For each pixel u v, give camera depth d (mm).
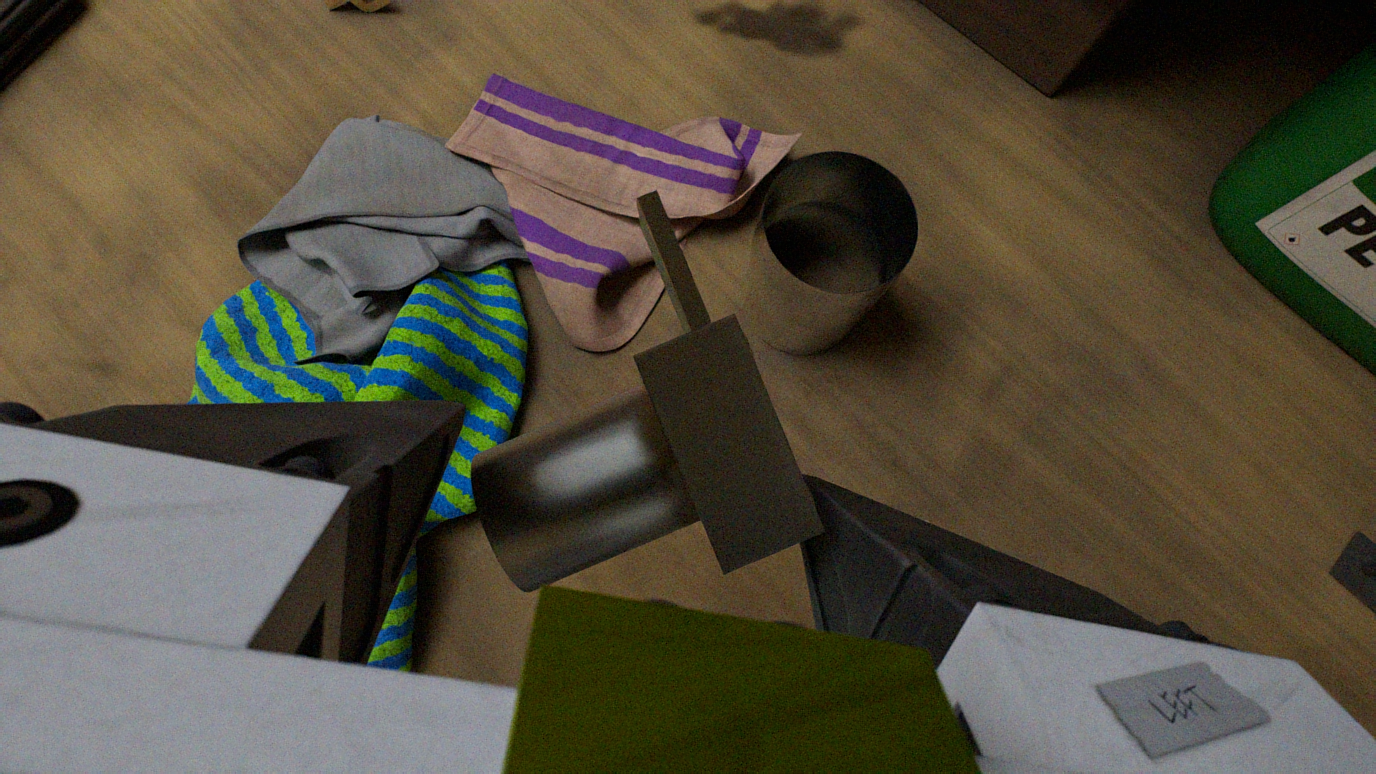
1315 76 537
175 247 460
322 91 496
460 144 467
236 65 499
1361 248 418
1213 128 520
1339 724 75
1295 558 436
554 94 503
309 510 63
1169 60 535
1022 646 72
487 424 418
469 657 401
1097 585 426
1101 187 502
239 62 500
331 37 508
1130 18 544
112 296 449
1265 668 81
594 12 524
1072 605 90
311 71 500
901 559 95
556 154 484
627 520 124
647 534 128
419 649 401
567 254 439
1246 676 78
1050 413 455
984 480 441
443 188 461
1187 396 462
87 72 492
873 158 500
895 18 534
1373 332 448
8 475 58
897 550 98
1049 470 444
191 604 52
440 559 415
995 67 526
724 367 111
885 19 534
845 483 437
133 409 81
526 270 466
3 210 462
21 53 489
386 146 462
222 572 55
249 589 54
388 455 86
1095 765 61
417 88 500
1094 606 92
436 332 391
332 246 413
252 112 489
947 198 494
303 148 483
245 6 512
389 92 498
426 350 385
